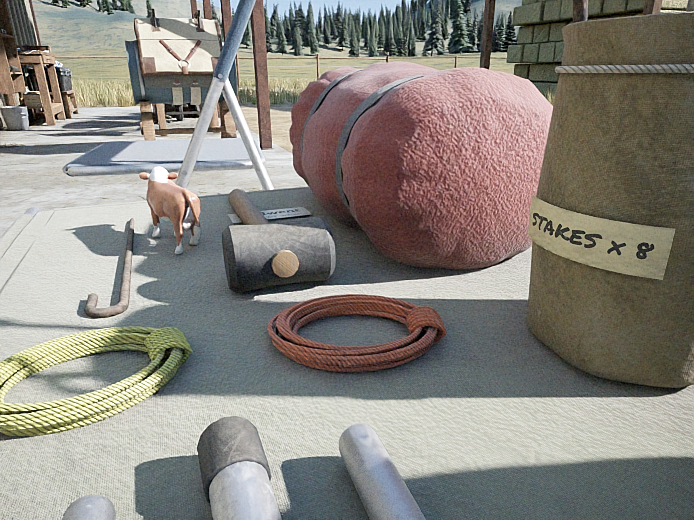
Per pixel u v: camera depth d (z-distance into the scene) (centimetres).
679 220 26.4
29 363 32.4
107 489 23.8
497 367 33.7
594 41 27.7
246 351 35.8
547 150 32.9
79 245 56.9
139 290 45.4
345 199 52.0
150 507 22.9
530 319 36.3
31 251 54.7
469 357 34.9
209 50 381.9
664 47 24.8
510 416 29.0
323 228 44.4
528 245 49.7
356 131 45.1
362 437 23.8
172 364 31.6
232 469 21.4
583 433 27.6
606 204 28.2
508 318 40.2
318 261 43.8
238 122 90.4
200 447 23.6
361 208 45.2
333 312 39.8
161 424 28.3
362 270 50.1
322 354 32.6
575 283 30.8
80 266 50.9
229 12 504.4
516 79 45.4
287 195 79.4
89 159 96.1
